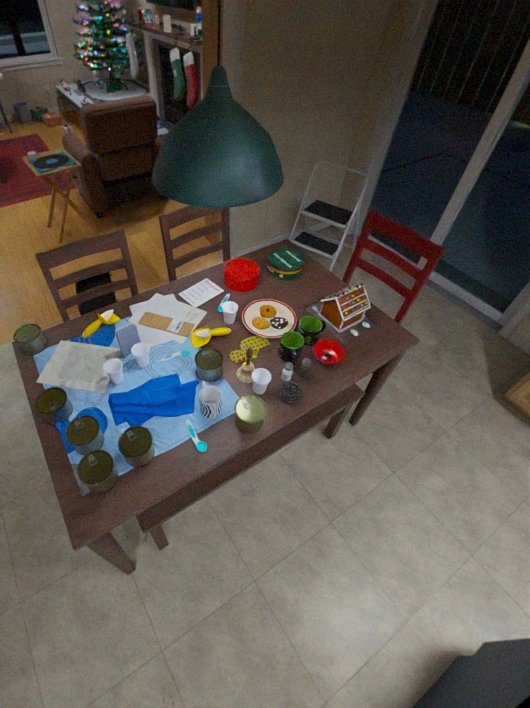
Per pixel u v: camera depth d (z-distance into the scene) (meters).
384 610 1.470
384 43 2.437
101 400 1.293
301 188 2.986
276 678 1.329
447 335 2.530
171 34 3.476
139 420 1.236
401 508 1.745
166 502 1.340
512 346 2.462
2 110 5.136
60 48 5.482
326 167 2.981
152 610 1.470
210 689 1.307
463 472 1.865
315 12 2.084
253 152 0.828
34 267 3.054
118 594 1.506
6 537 1.649
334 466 1.890
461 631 1.419
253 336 1.502
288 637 1.412
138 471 1.119
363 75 2.567
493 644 1.248
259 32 1.993
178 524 1.697
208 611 1.469
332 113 2.645
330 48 2.289
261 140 0.849
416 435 2.009
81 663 1.353
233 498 1.780
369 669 1.345
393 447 1.961
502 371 2.314
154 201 3.841
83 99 4.896
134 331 1.373
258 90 2.219
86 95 5.253
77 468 1.041
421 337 2.516
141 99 2.999
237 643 1.399
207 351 1.349
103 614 1.459
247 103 2.237
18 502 1.757
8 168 4.438
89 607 1.474
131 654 1.374
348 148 2.973
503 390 2.214
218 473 1.416
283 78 2.254
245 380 1.345
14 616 1.449
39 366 1.395
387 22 2.366
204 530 1.680
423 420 2.073
